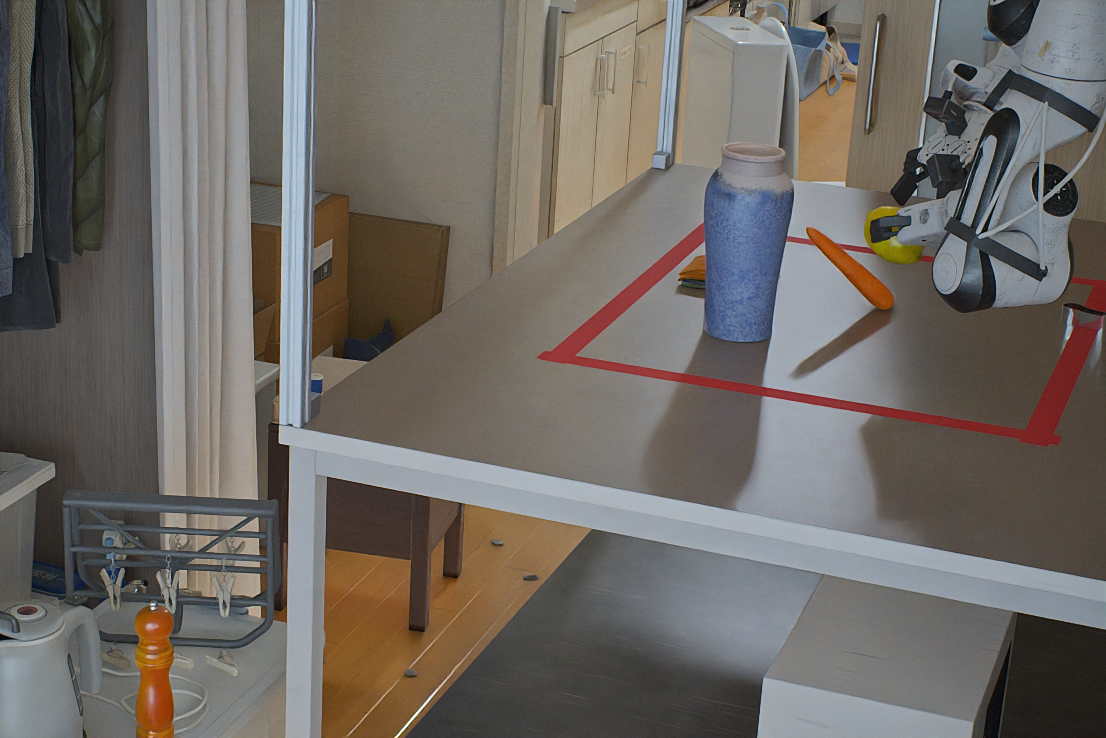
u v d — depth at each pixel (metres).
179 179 3.254
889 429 2.664
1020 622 3.514
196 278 3.341
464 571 4.128
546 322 3.005
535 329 2.971
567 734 3.070
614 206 3.645
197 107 3.258
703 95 5.226
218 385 3.506
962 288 2.597
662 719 3.128
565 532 4.335
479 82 4.772
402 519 3.805
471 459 2.489
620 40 6.053
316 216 4.644
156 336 3.375
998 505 2.443
